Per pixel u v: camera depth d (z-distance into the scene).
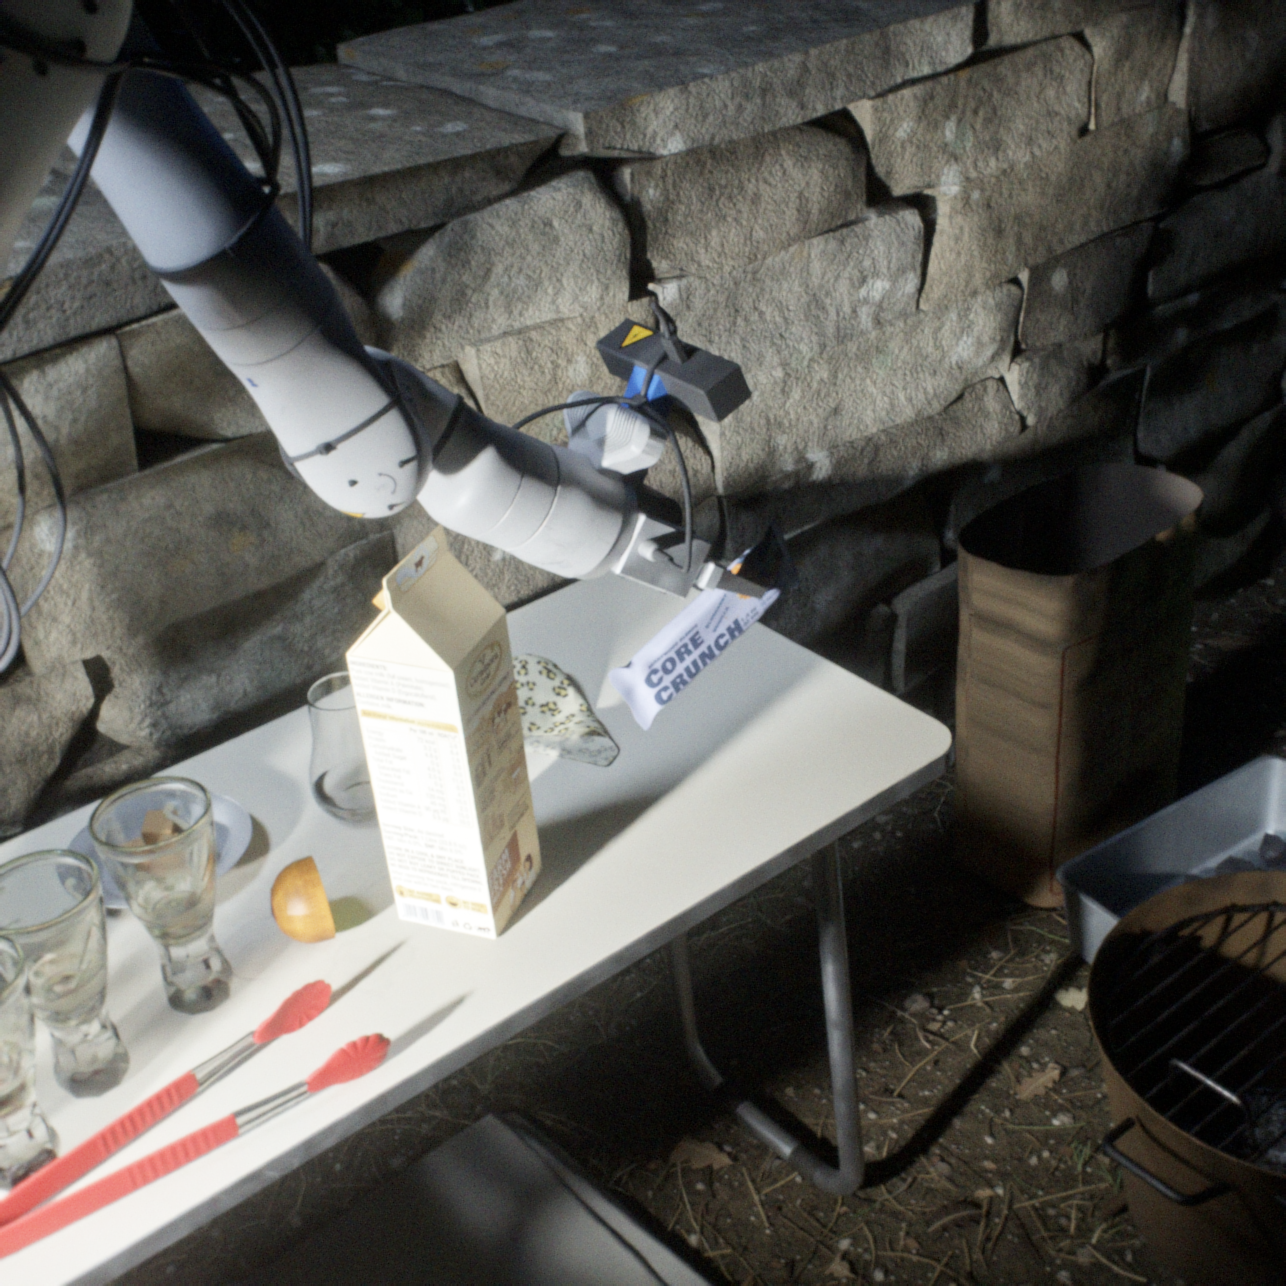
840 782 1.265
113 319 1.276
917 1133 1.700
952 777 2.182
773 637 1.439
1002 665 1.828
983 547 1.870
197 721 1.450
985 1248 1.581
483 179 1.449
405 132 1.481
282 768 1.327
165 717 1.431
